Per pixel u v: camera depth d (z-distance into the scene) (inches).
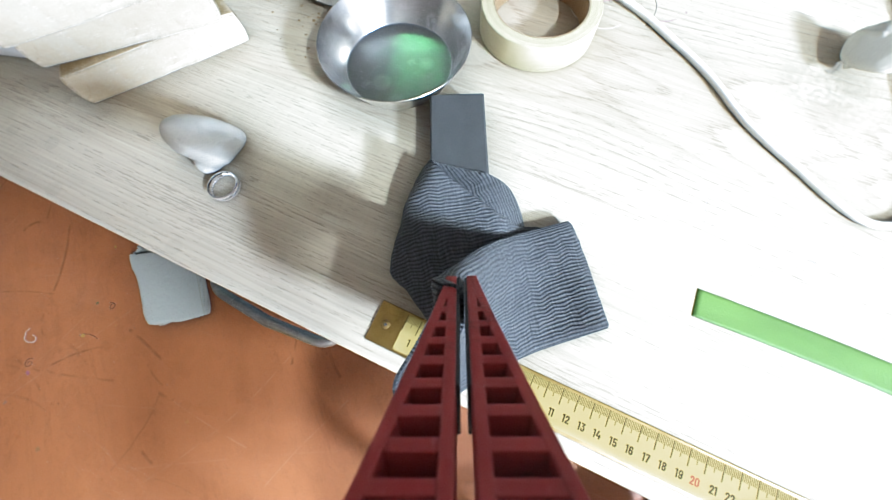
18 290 47.05
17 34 9.51
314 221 10.73
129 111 12.03
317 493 39.57
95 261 47.97
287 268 10.33
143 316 45.69
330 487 39.71
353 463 40.34
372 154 11.35
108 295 46.58
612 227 10.47
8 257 48.41
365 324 9.82
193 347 44.43
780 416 8.94
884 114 11.36
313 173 11.20
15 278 47.53
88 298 46.53
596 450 8.77
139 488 40.10
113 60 11.35
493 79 12.08
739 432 8.86
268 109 11.93
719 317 9.65
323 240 10.55
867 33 11.21
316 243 10.53
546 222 10.56
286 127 11.71
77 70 11.13
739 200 10.63
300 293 10.11
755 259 10.10
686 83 11.86
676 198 10.69
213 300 46.08
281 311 9.99
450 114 10.78
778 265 10.04
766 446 8.75
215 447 41.13
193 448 41.15
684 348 9.45
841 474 8.55
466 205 9.52
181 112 11.97
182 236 10.69
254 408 42.24
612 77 12.00
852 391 9.07
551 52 11.31
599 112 11.61
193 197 11.05
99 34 10.82
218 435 41.48
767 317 9.62
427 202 9.48
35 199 50.86
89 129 11.86
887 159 10.90
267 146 11.52
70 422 42.24
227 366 43.68
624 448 8.76
